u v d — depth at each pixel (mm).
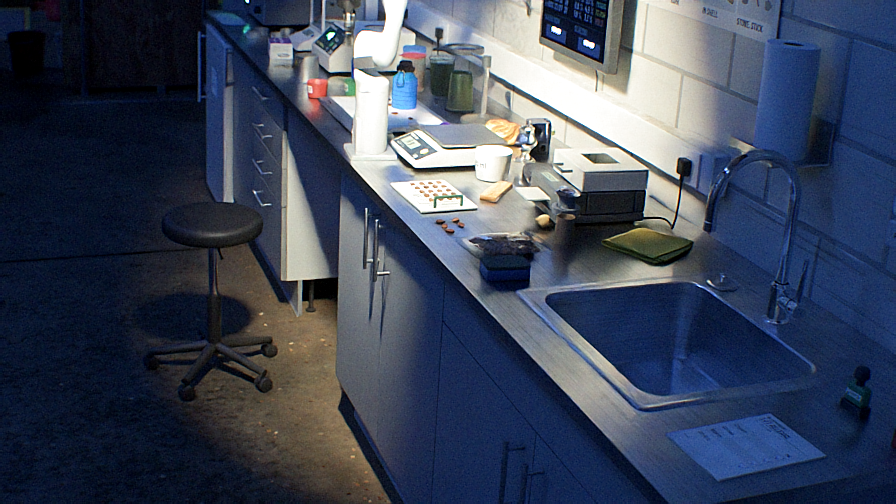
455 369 2567
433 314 2686
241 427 3576
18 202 5462
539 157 3315
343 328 3486
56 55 8774
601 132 3148
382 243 3039
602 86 3239
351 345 3410
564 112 3357
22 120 6900
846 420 1888
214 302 3823
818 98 2335
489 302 2292
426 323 2738
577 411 1899
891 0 2100
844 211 2280
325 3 4549
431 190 2911
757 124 2327
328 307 4497
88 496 3148
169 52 7700
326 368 4000
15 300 4375
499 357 2316
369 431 3284
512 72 3694
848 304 2285
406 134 3311
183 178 5957
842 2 2236
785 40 2312
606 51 3018
